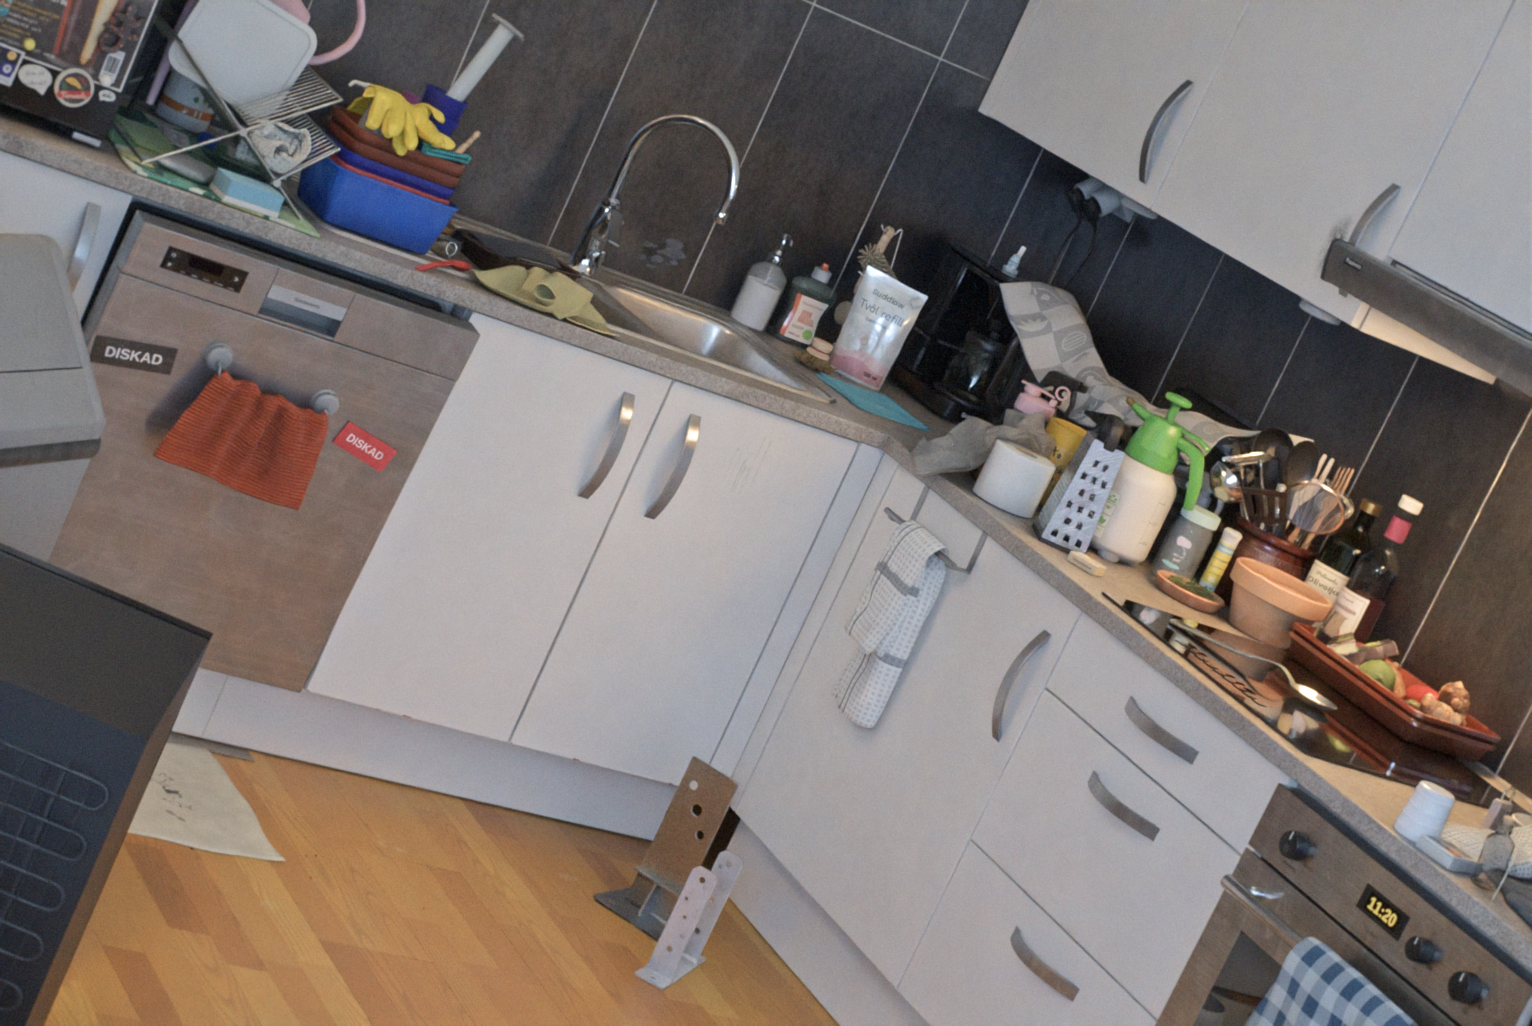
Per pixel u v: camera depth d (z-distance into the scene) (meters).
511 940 5.126
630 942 5.355
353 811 5.362
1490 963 4.162
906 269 6.234
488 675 5.463
